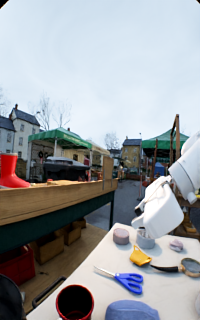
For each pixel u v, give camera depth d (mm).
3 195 415
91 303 205
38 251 913
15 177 927
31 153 6471
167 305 240
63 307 212
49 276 813
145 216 218
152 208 221
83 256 1139
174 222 179
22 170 7090
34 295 608
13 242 471
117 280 351
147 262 433
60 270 905
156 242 581
